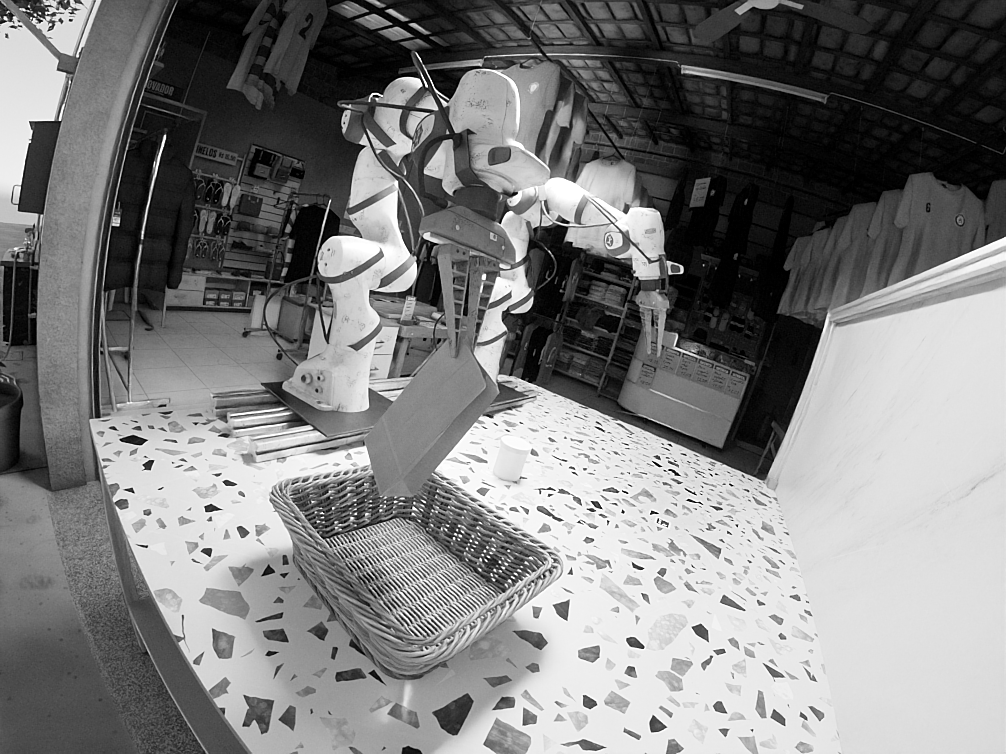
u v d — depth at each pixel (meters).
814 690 0.408
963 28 0.914
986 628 0.197
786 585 0.706
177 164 1.554
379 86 5.260
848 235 1.770
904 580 0.375
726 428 4.398
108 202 0.986
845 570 0.566
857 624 0.438
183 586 0.365
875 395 0.727
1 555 0.670
